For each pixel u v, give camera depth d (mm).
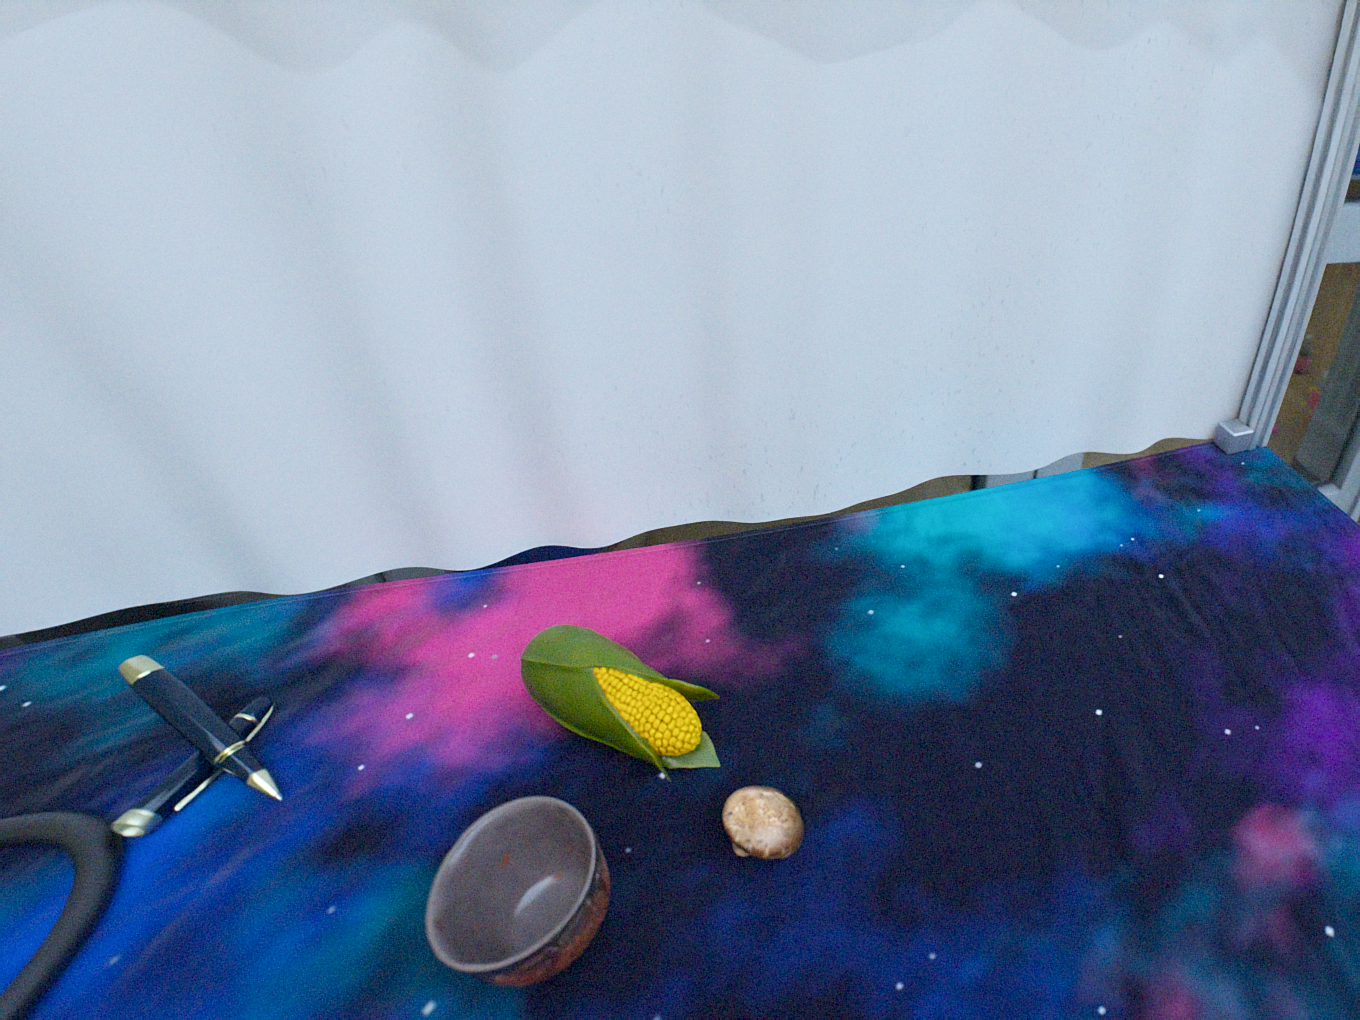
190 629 425
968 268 553
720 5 389
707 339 501
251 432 398
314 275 374
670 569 531
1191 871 336
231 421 389
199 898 295
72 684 387
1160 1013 276
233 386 381
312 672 404
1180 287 620
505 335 440
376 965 275
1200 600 526
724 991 278
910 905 320
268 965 275
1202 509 628
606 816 348
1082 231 557
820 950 298
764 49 408
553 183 402
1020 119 497
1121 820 365
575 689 368
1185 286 624
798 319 504
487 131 370
